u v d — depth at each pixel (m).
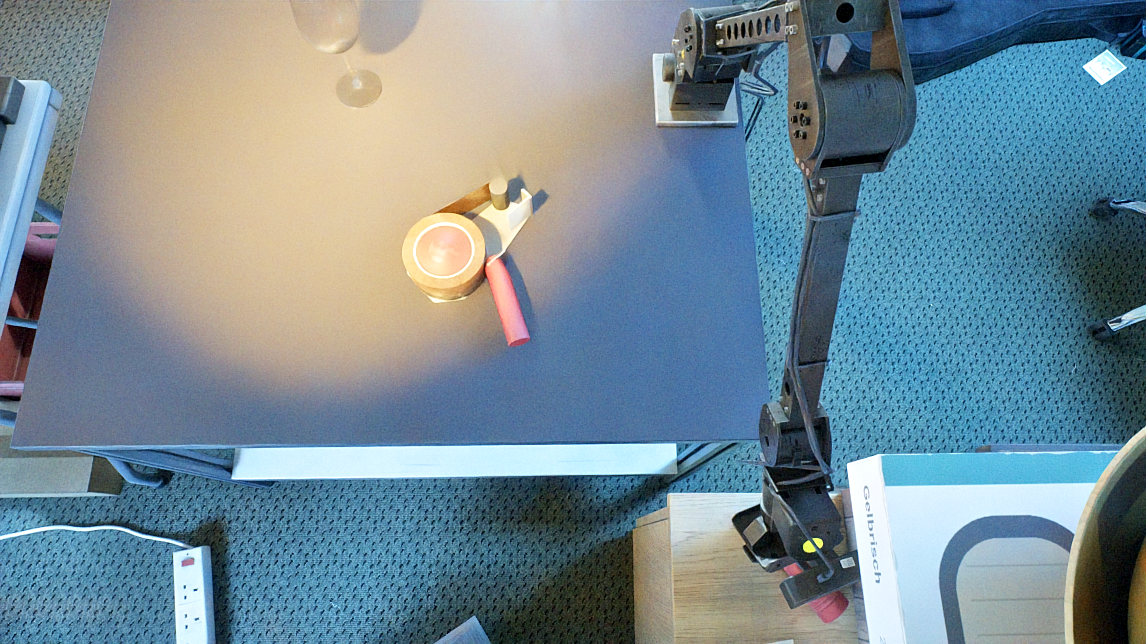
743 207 1.055
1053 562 0.562
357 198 1.044
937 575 0.557
